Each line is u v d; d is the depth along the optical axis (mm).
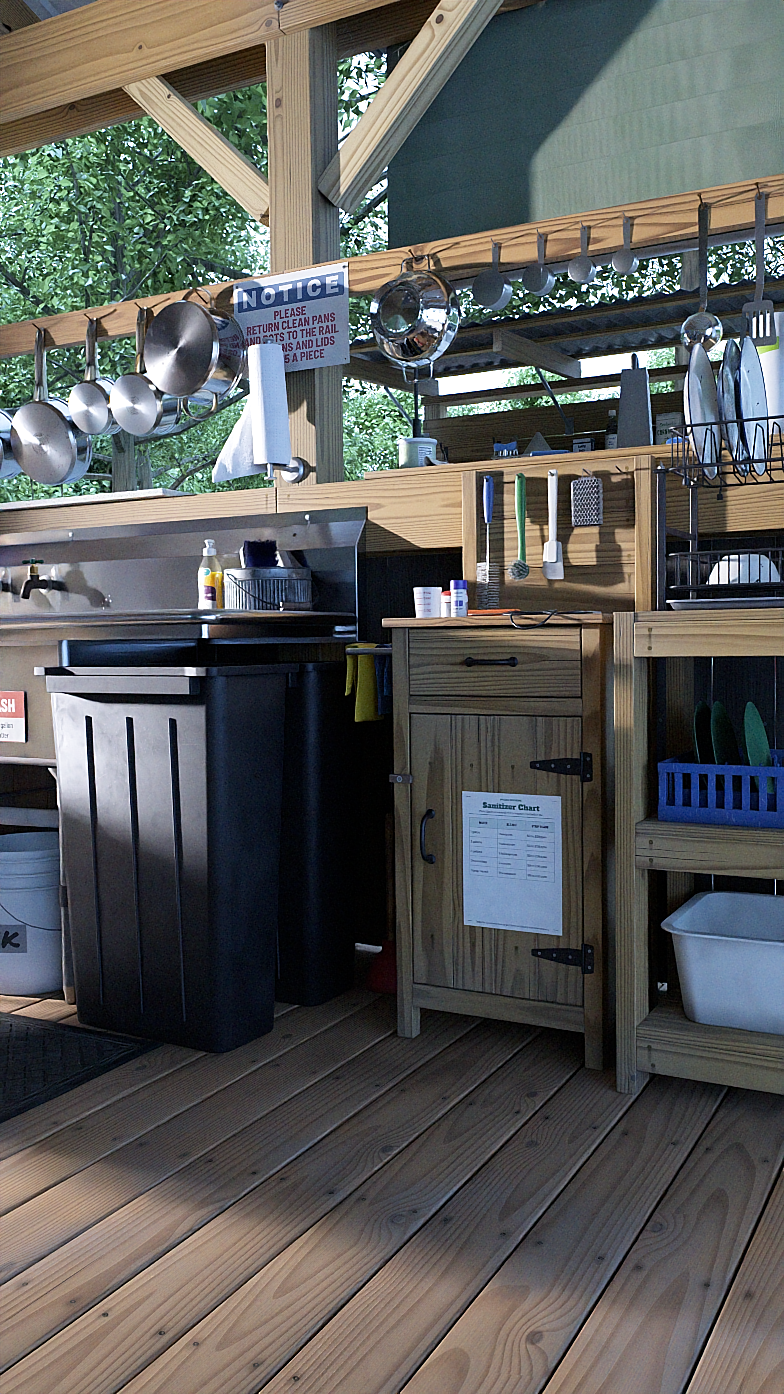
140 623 2444
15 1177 1852
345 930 2783
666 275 15836
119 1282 1545
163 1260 1598
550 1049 2397
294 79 3017
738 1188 1782
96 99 3512
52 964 2834
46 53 3363
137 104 3439
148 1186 1815
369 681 2588
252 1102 2141
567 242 2650
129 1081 2252
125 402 3212
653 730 2572
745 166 2673
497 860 2358
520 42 2923
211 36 3088
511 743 2333
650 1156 1897
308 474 3049
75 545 3376
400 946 2474
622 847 2140
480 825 2372
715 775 2303
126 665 2764
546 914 2312
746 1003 2100
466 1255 1599
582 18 2845
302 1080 2245
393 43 3067
